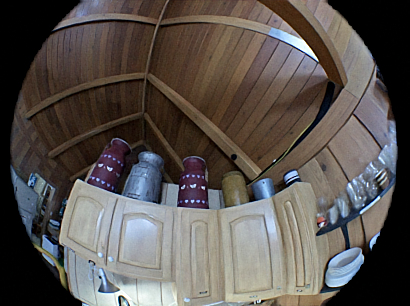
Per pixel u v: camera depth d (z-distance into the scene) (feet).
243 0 1.541
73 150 5.644
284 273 0.929
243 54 2.911
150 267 1.189
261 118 3.498
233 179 3.096
